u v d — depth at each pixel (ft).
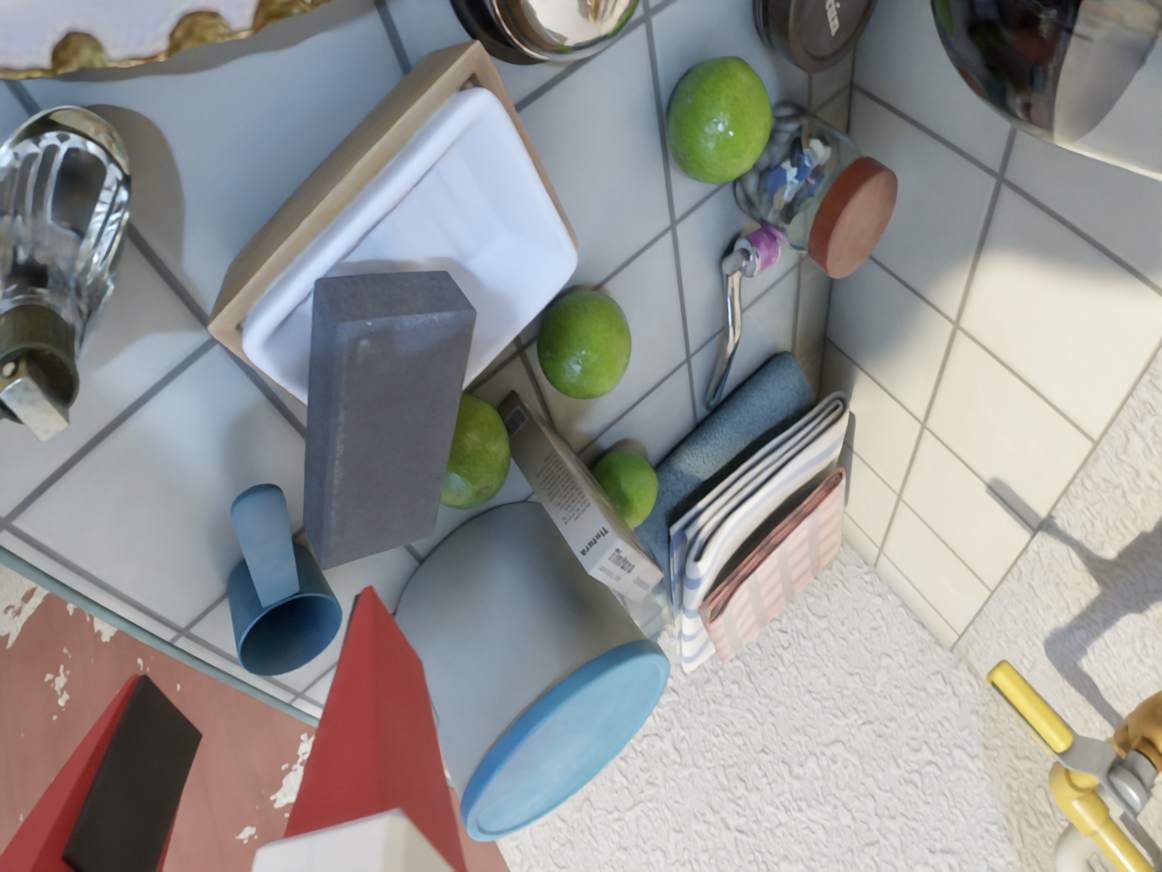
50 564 0.852
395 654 0.342
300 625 1.157
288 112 0.736
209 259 0.774
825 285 1.753
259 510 0.836
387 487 0.824
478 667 1.218
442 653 1.272
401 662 0.346
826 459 1.787
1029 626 1.813
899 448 1.886
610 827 2.257
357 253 0.811
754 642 2.437
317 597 1.162
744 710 2.337
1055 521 1.509
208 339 0.829
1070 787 1.316
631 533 1.253
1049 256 1.123
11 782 2.829
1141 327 1.022
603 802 2.299
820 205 1.130
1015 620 1.862
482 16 0.787
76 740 2.863
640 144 1.087
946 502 1.814
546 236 0.878
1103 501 1.339
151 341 0.783
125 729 0.350
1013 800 2.004
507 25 0.756
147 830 0.343
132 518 0.899
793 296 1.681
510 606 1.259
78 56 0.496
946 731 2.151
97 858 0.307
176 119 0.667
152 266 0.735
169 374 0.821
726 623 1.808
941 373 1.557
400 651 0.353
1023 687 1.076
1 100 0.552
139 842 0.335
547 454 1.157
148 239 0.716
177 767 0.378
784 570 1.942
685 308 1.426
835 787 2.156
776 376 1.730
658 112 1.071
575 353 1.078
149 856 0.338
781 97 1.227
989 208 1.188
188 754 0.390
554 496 1.124
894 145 1.314
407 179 0.696
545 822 2.309
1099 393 1.170
